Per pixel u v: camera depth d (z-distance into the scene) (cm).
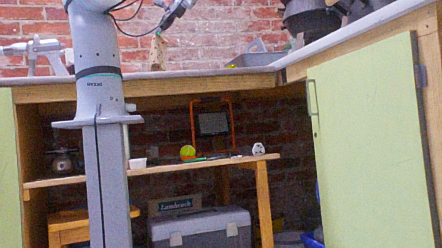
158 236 162.3
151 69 198.9
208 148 242.8
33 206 163.8
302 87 226.2
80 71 120.1
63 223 149.8
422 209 99.0
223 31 248.9
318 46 136.2
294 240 198.0
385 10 104.5
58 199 220.2
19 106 152.0
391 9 102.5
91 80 119.4
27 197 145.8
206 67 244.9
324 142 138.4
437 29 93.1
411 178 101.3
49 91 148.0
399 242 107.7
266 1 257.6
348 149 125.4
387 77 106.3
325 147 138.1
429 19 95.0
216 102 225.1
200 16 245.6
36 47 157.7
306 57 149.7
